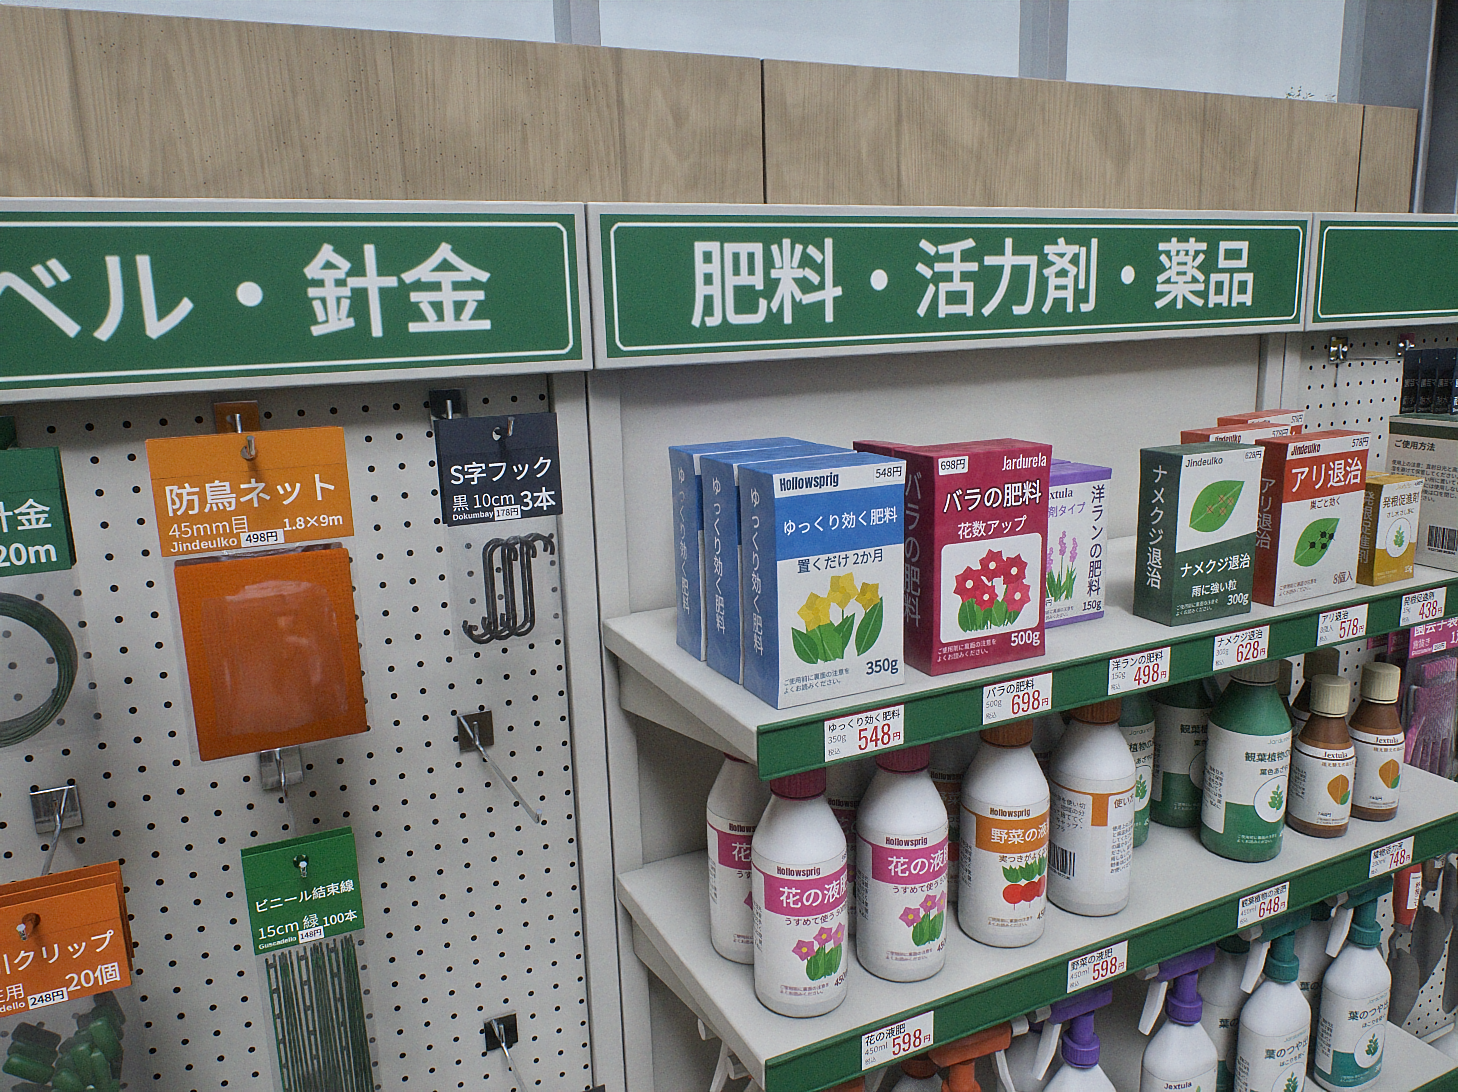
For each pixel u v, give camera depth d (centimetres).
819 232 101.9
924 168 119.0
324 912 79.1
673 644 94.2
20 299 76.0
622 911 108.9
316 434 73.8
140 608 86.1
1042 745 102.0
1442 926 155.1
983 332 112.1
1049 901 100.8
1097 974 94.0
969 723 82.7
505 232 89.6
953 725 82.0
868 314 105.8
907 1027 85.4
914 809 86.7
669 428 102.8
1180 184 135.3
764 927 84.8
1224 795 106.2
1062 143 126.4
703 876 107.1
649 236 94.9
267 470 72.9
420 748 98.0
